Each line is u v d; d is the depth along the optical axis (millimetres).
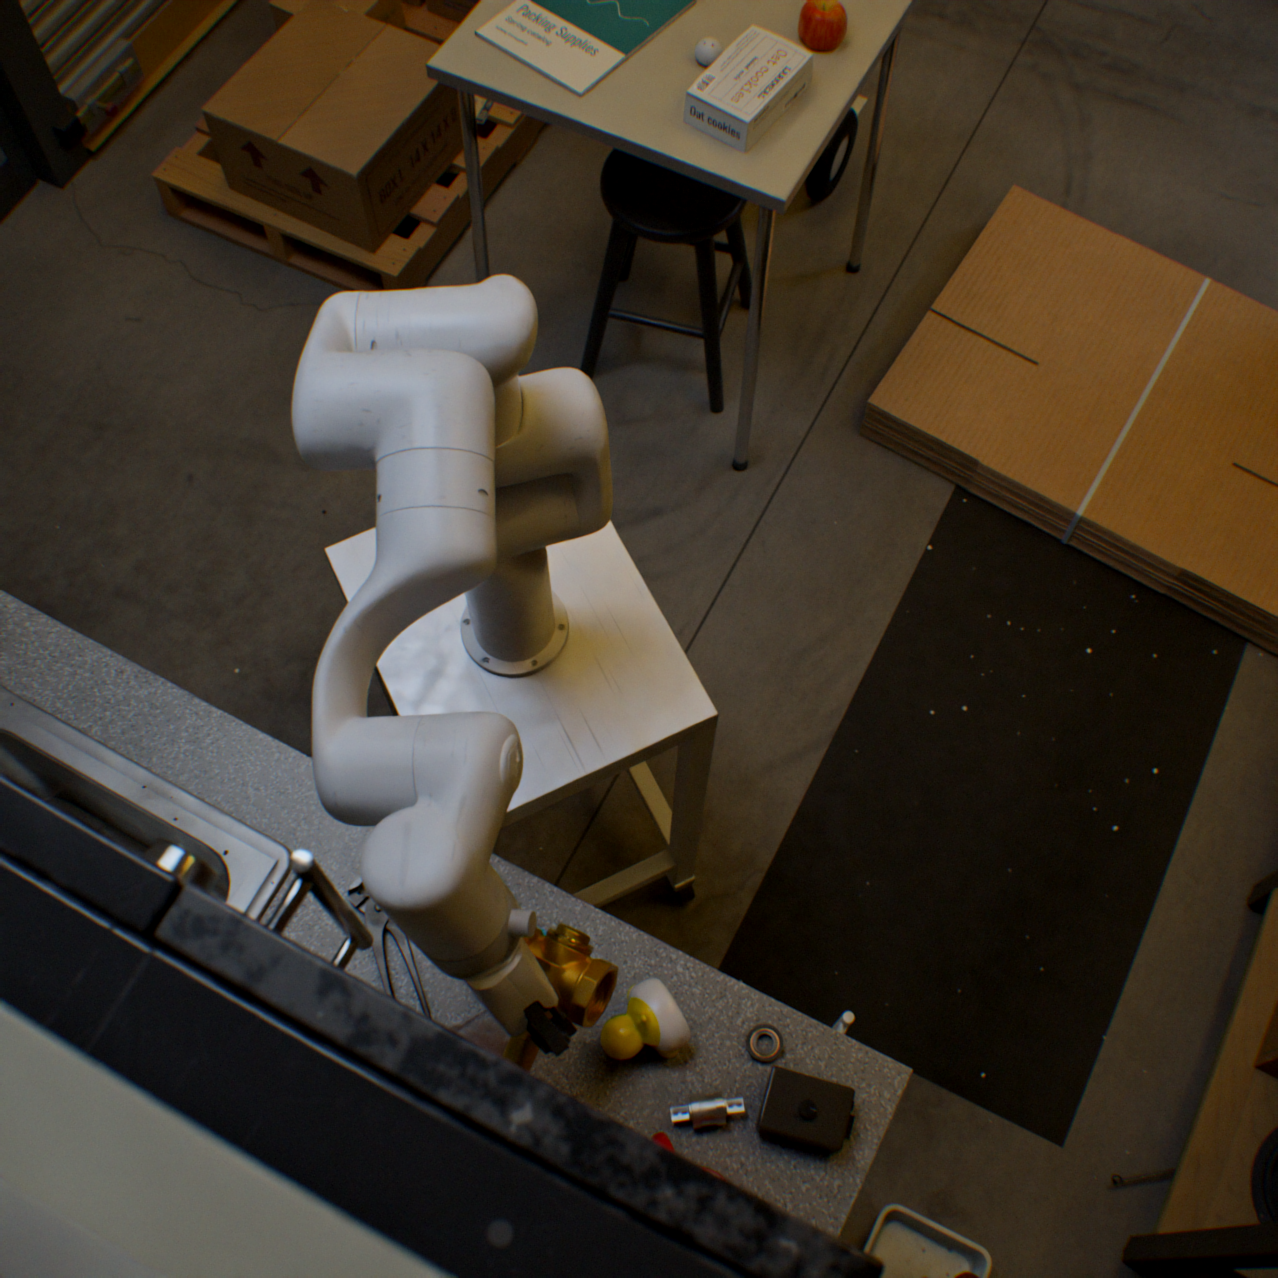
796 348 2708
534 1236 540
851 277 2786
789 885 2246
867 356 2701
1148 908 2230
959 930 2213
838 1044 1253
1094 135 2968
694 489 2568
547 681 1559
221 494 2560
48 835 611
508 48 2017
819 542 2521
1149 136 2970
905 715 2373
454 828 868
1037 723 2367
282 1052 570
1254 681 2406
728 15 2062
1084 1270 1993
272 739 1379
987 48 3082
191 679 2399
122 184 2894
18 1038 386
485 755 892
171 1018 575
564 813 2299
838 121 1985
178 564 2496
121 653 2420
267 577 2486
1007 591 2477
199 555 2505
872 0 2081
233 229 2817
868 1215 2029
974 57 3069
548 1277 533
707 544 2518
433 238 2706
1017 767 2334
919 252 2816
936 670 2409
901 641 2433
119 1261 345
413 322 1023
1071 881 2248
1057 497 2441
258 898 1305
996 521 2539
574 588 1609
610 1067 1244
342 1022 577
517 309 1034
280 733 2357
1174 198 2892
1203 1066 2121
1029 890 2241
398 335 1024
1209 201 2890
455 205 2730
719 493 2564
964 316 2614
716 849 2273
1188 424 2510
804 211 2861
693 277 2783
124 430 2622
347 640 925
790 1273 536
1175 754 2343
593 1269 534
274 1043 571
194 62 3055
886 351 2706
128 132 2961
